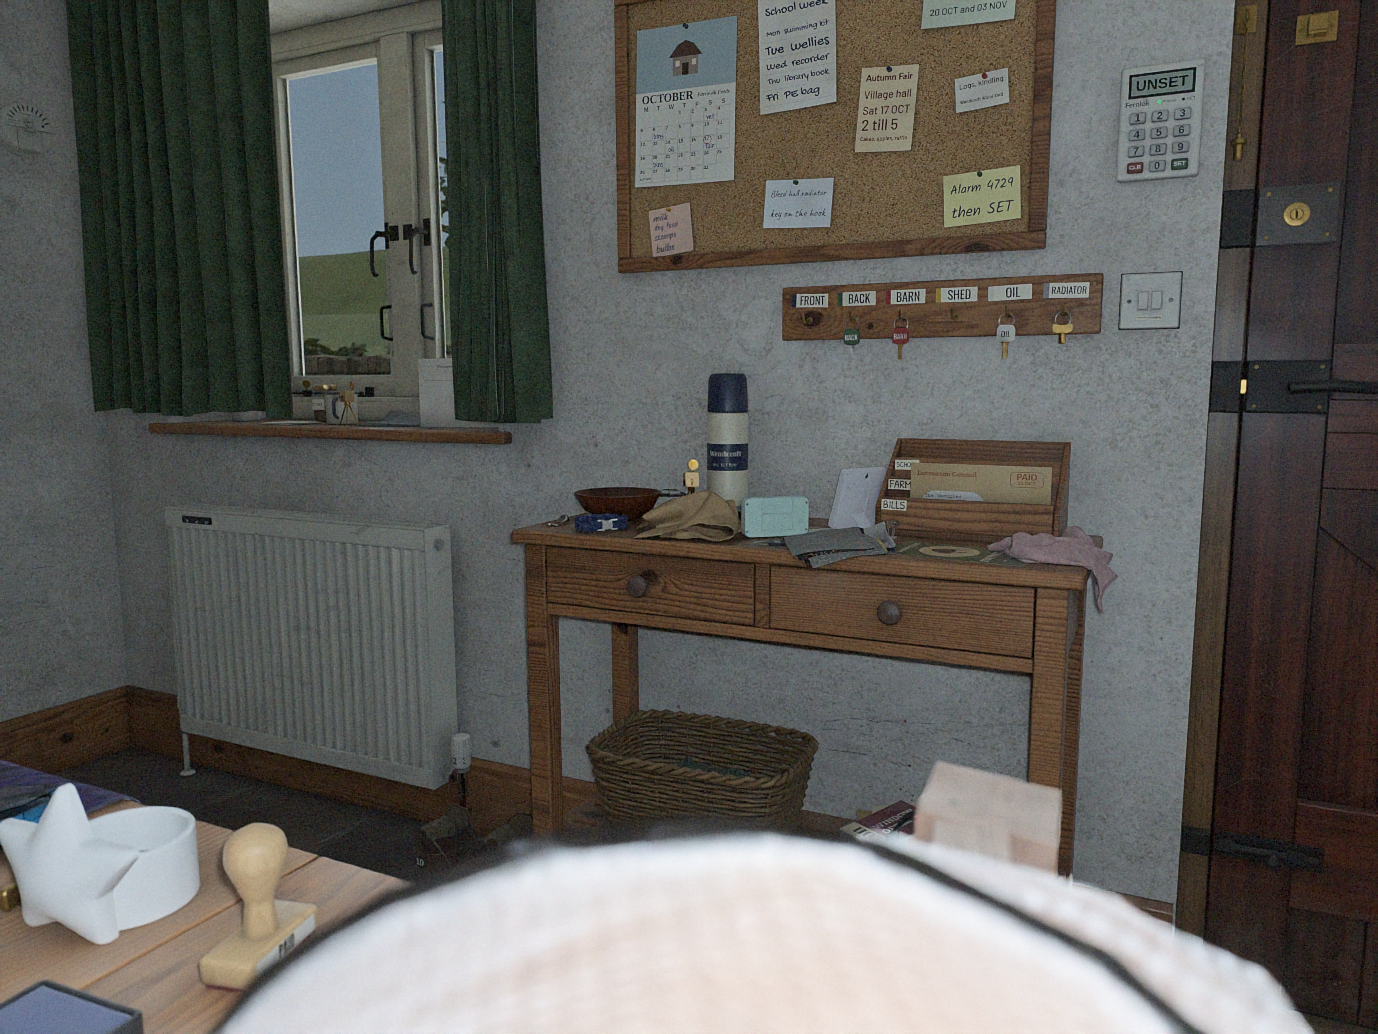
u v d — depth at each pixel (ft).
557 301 6.691
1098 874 5.552
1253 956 5.336
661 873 0.352
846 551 4.765
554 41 6.458
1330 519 4.939
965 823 0.810
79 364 8.771
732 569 5.064
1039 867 0.791
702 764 6.313
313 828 7.652
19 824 1.825
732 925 0.298
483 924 0.367
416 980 0.344
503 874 0.413
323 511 7.916
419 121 8.418
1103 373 5.227
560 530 5.559
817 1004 0.267
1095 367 5.241
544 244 6.682
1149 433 5.163
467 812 6.409
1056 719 4.424
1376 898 5.044
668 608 5.262
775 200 5.866
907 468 5.503
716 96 5.957
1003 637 4.491
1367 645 4.992
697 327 6.249
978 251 5.377
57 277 8.559
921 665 5.864
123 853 1.742
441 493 7.348
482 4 6.362
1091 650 5.424
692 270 6.216
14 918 1.871
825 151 5.707
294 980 0.427
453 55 6.511
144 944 1.783
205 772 8.746
